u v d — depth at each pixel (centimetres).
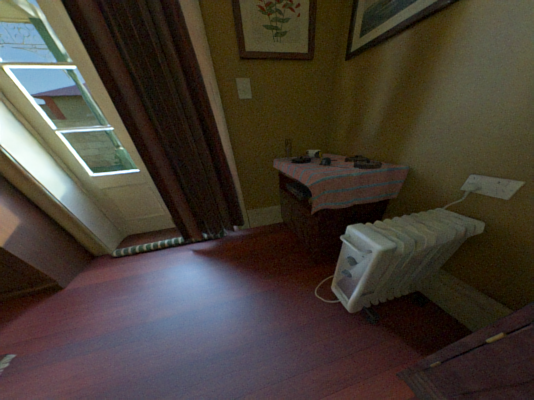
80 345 72.5
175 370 62.7
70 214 107.4
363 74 85.0
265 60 89.4
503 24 44.3
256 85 94.7
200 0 72.4
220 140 99.6
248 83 92.5
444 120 60.4
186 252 126.2
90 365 65.8
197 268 110.2
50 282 98.7
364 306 74.4
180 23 67.1
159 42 71.9
